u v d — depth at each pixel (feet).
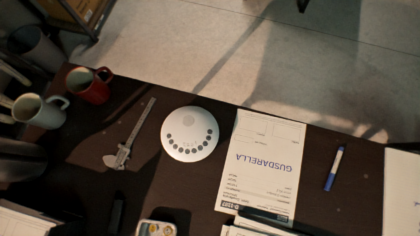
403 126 5.234
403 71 5.675
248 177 1.848
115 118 1.993
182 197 1.800
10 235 1.501
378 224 1.746
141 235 1.691
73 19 5.412
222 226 1.738
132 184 1.827
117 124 1.976
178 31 5.979
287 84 5.533
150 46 5.835
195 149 1.756
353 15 6.192
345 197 1.806
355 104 5.390
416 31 6.058
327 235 1.722
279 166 1.876
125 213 1.761
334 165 1.847
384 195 1.802
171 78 5.560
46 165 1.804
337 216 1.763
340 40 5.936
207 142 1.779
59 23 5.578
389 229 1.714
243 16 6.141
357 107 5.367
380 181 1.844
